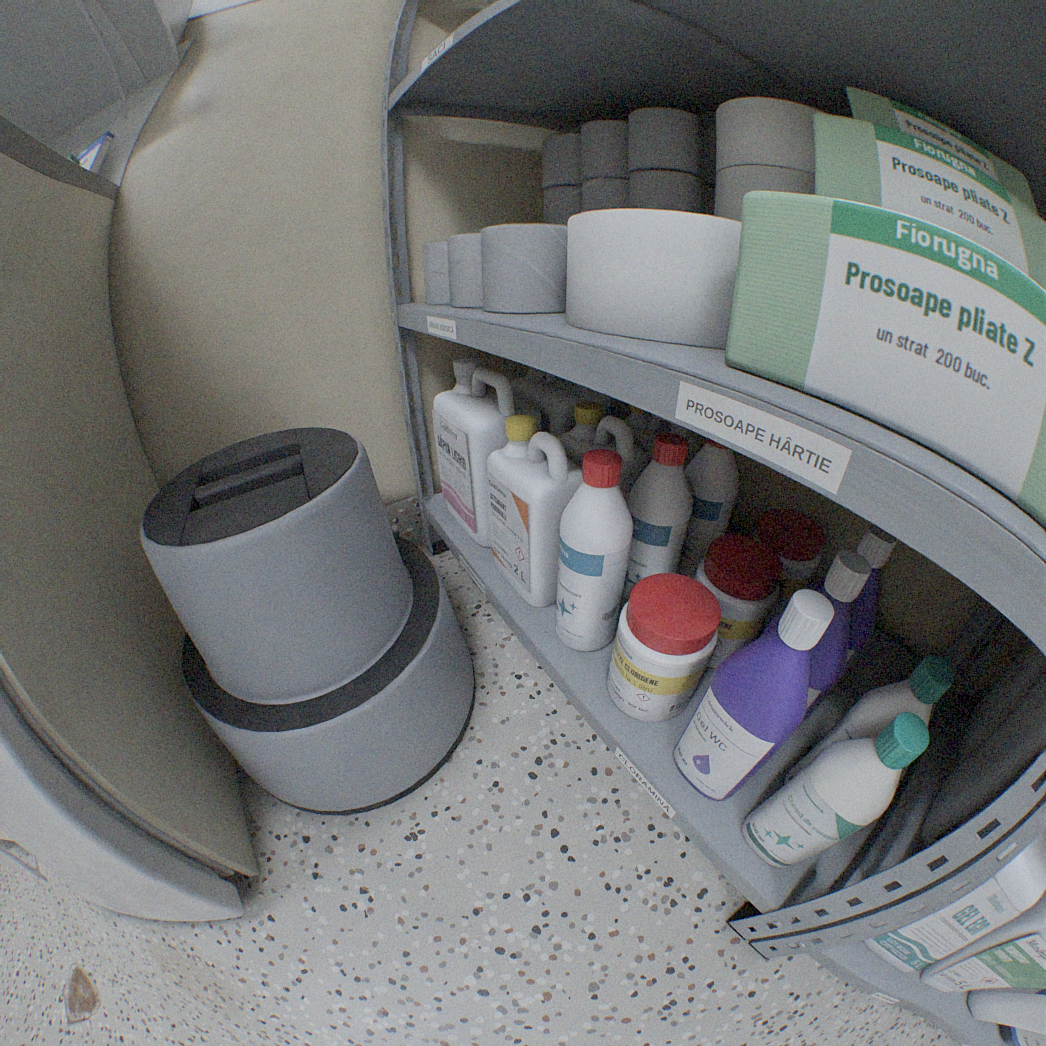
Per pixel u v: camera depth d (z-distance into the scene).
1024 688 0.235
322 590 0.353
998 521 0.095
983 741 0.286
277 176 0.407
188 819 0.279
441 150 0.518
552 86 0.392
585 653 0.531
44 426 0.196
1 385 0.082
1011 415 0.090
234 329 0.512
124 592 0.347
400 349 0.637
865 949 0.173
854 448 0.144
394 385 0.725
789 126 0.225
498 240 0.359
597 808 0.474
